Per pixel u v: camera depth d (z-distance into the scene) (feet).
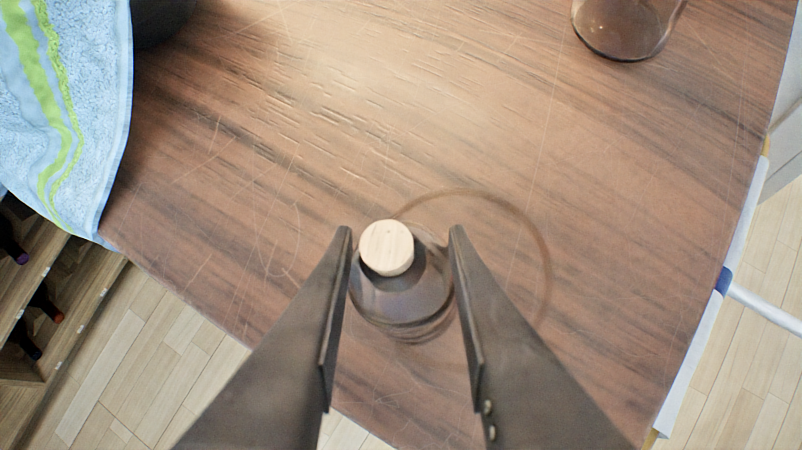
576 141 0.836
